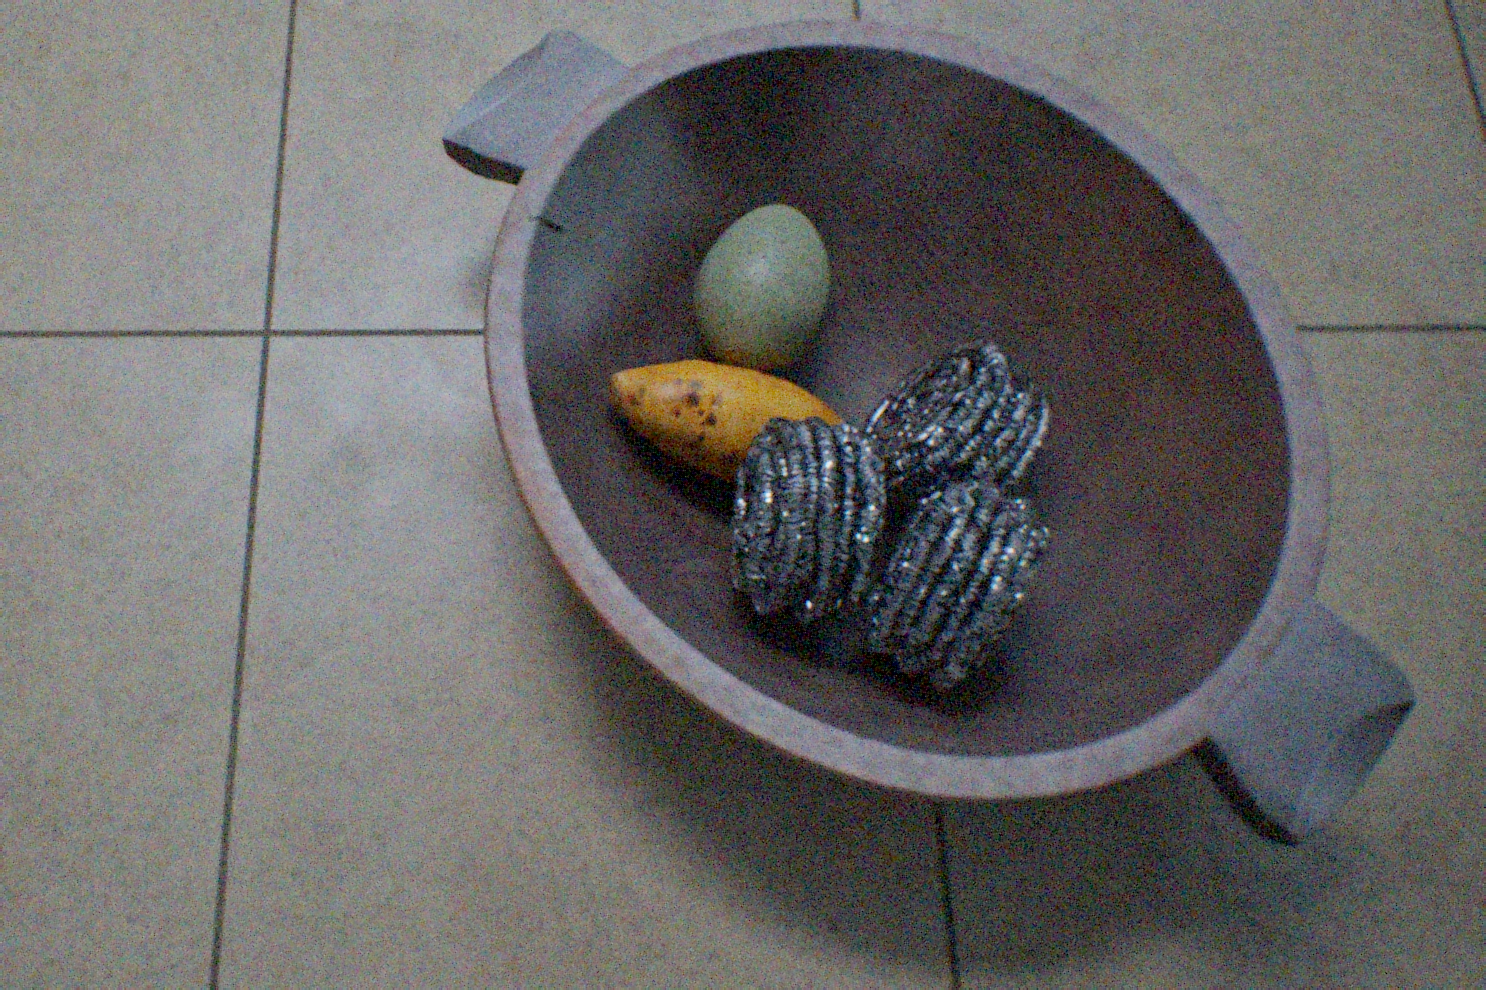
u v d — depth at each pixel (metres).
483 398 0.703
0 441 0.708
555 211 0.626
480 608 0.662
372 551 0.676
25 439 0.707
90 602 0.674
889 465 0.609
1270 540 0.549
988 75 0.626
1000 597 0.528
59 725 0.652
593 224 0.645
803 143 0.667
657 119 0.647
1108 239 0.622
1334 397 0.679
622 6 0.788
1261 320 0.576
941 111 0.643
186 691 0.655
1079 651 0.579
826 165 0.670
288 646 0.660
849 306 0.685
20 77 0.791
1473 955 0.585
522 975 0.601
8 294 0.739
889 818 0.617
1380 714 0.530
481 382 0.706
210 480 0.694
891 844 0.613
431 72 0.778
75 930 0.618
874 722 0.542
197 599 0.671
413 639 0.659
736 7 0.783
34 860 0.630
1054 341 0.646
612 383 0.624
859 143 0.663
